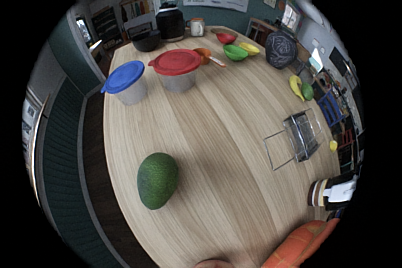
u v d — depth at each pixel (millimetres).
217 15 1255
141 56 374
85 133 1135
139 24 2465
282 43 229
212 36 467
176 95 270
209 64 330
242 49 331
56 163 418
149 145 216
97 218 644
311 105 281
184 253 117
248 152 210
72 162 727
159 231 141
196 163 202
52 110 466
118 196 166
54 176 310
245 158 205
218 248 122
